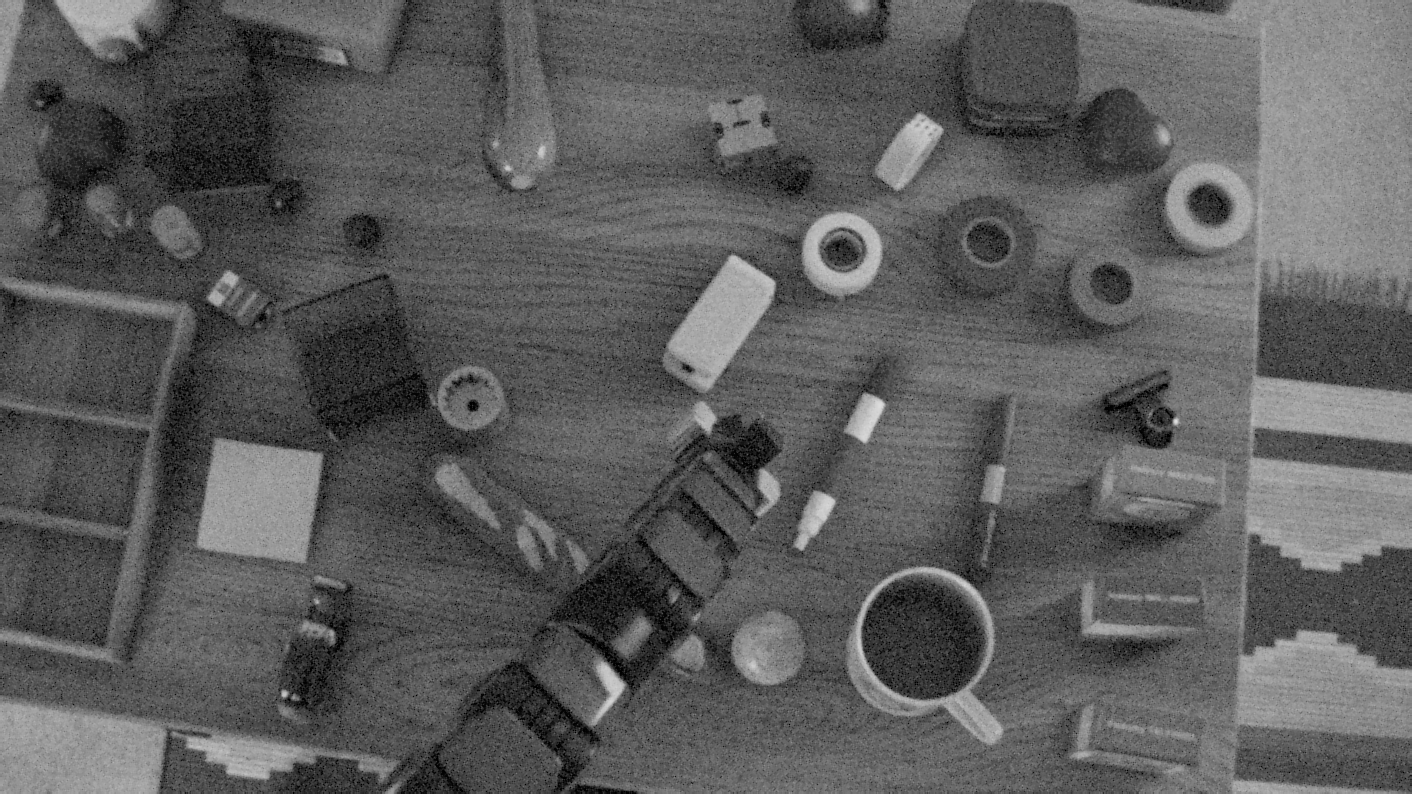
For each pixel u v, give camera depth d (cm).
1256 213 137.2
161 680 127.1
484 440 130.7
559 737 85.4
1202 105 139.2
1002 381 133.6
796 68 139.1
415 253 135.0
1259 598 205.5
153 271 134.3
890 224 136.3
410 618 128.6
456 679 127.6
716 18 140.0
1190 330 134.8
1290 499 208.4
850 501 131.2
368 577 129.2
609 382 133.0
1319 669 203.6
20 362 131.7
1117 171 135.4
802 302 134.7
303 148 136.8
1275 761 201.1
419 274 134.6
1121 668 128.7
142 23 135.0
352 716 126.8
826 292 134.9
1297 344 212.9
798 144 137.7
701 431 115.3
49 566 128.1
